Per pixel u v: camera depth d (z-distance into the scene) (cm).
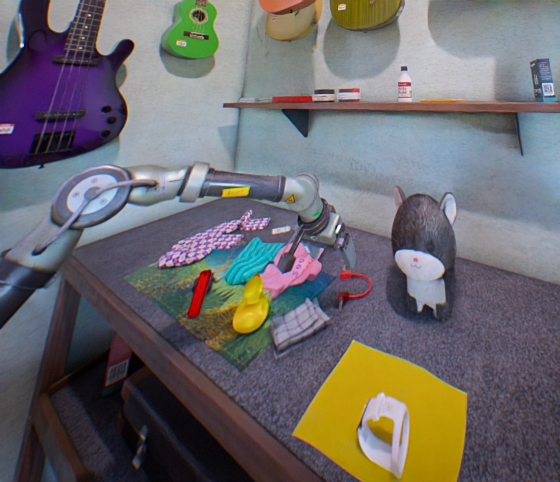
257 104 106.3
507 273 68.1
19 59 70.9
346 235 56.5
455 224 77.9
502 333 51.1
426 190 83.9
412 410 38.8
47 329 76.9
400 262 53.7
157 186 38.9
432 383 42.3
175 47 105.8
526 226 69.7
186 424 55.5
